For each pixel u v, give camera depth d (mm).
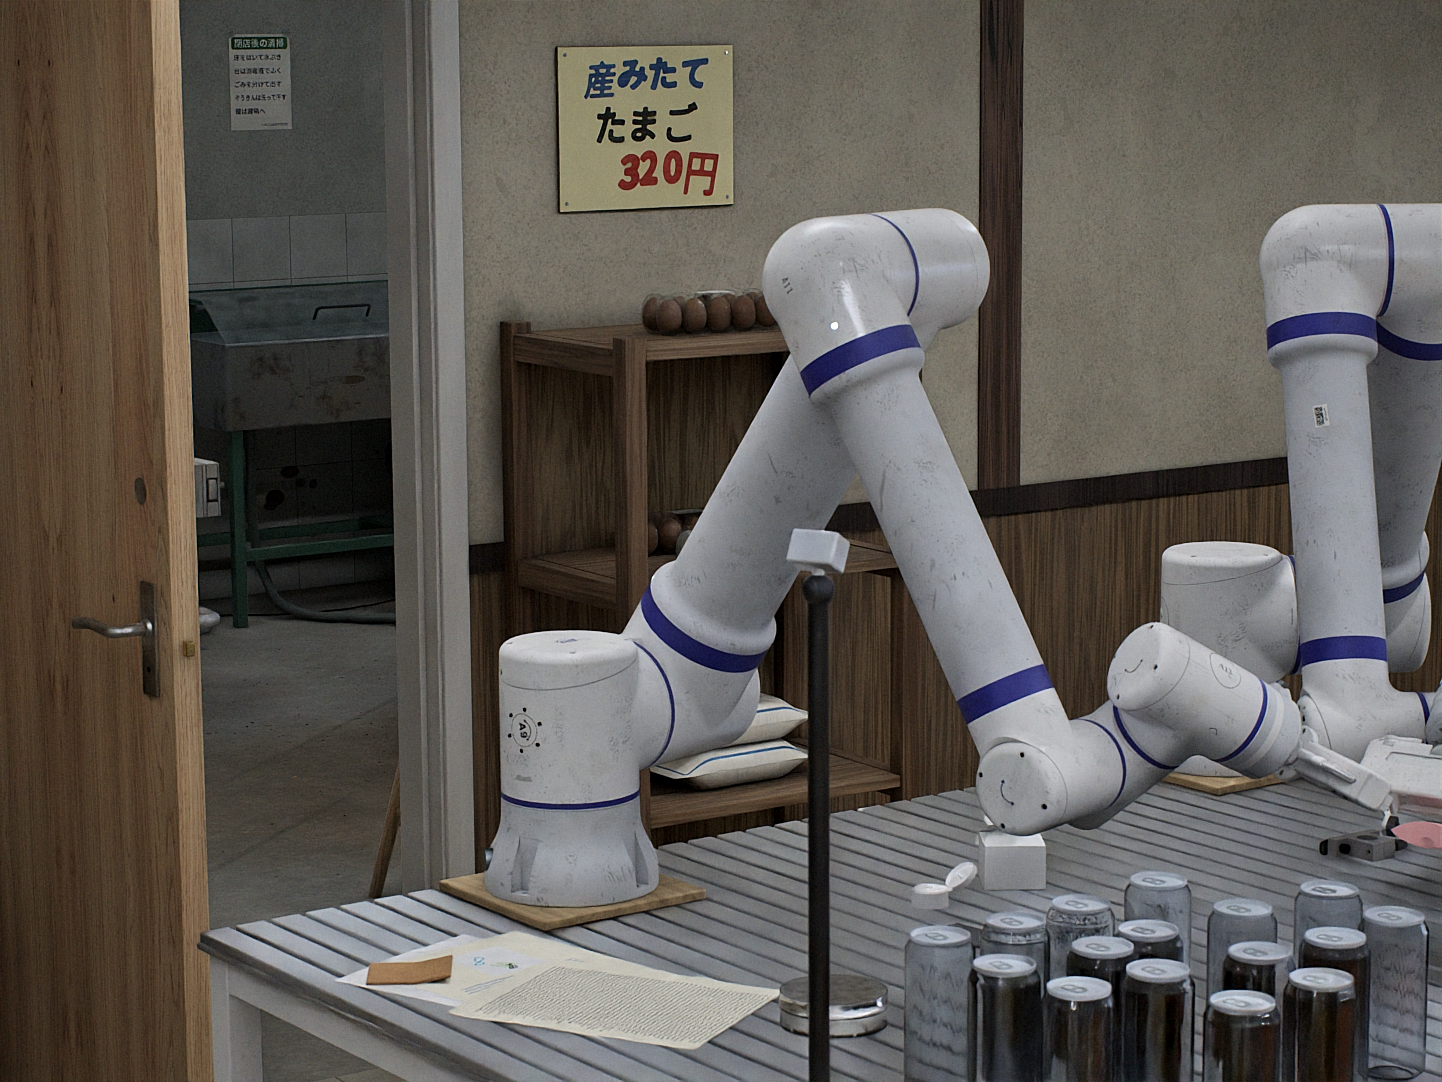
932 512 3360
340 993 3375
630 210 5685
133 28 4167
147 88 4152
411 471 5576
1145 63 6296
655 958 3493
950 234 3535
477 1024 3267
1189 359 6457
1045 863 3750
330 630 9820
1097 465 6359
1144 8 6276
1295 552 3803
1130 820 4077
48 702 4591
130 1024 4475
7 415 4607
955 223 3559
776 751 5632
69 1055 4654
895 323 3395
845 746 6101
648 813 5381
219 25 10127
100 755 4467
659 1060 3150
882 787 5656
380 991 3382
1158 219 6365
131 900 4433
